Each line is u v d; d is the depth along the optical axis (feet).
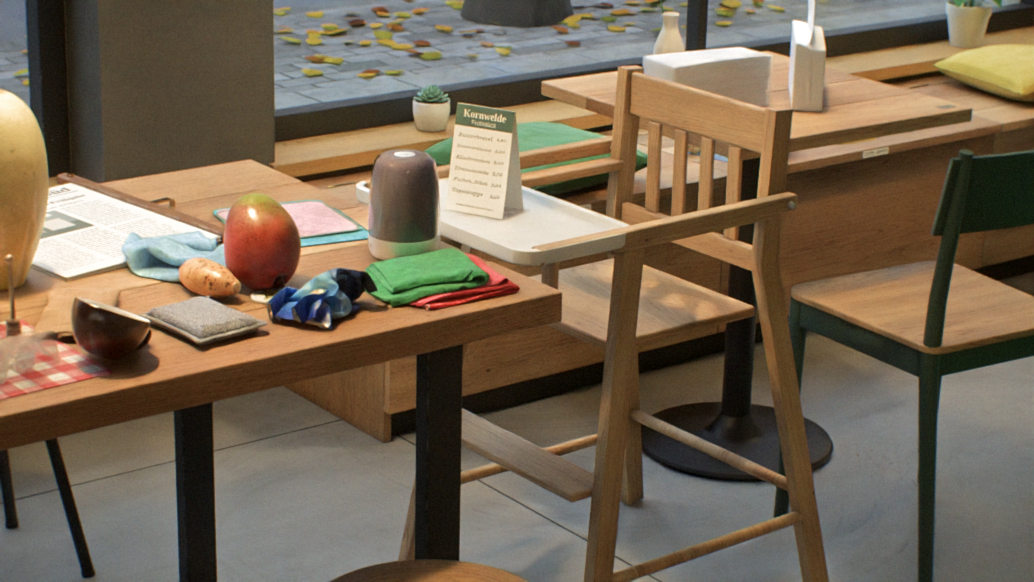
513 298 9.644
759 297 11.702
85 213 10.647
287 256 9.538
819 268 16.493
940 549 13.007
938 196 17.125
